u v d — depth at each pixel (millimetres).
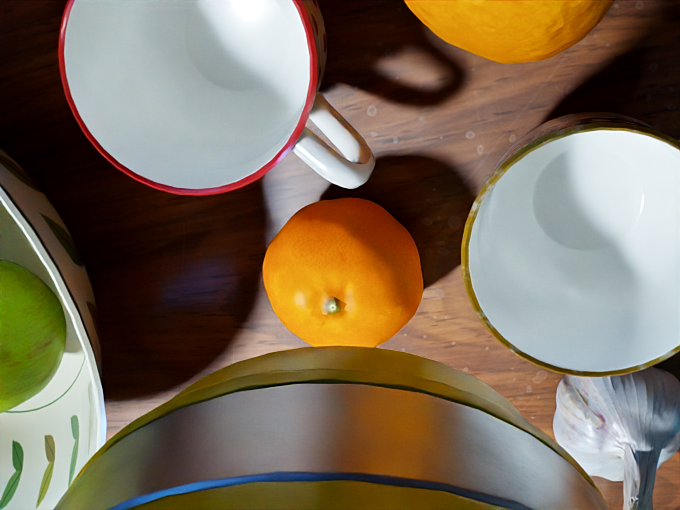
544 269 267
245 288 317
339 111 273
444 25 200
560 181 259
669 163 236
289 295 254
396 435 63
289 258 254
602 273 264
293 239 255
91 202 314
